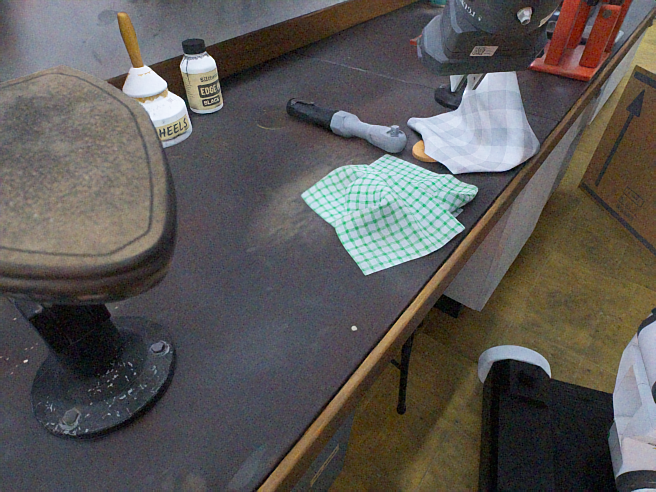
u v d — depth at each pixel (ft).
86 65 2.365
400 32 3.853
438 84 2.927
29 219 0.345
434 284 1.537
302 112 2.457
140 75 2.149
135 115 0.469
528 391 3.540
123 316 1.397
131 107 0.480
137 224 0.350
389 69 3.157
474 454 3.836
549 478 3.100
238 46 3.050
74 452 1.106
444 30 1.308
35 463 1.087
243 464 1.078
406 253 1.650
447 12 1.264
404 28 3.946
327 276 1.569
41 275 0.314
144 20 2.513
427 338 4.783
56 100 0.483
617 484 2.848
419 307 1.465
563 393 3.671
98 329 1.096
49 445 1.121
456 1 1.165
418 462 3.790
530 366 3.579
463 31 1.206
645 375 2.457
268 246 1.698
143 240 0.340
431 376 4.427
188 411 1.186
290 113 2.539
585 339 4.743
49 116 0.460
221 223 1.813
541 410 3.486
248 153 2.255
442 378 4.408
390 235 1.712
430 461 3.795
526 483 3.077
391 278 1.557
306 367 1.285
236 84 2.979
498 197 1.937
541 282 5.397
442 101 2.648
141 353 1.251
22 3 2.028
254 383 1.247
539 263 5.653
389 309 1.448
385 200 1.698
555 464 3.199
